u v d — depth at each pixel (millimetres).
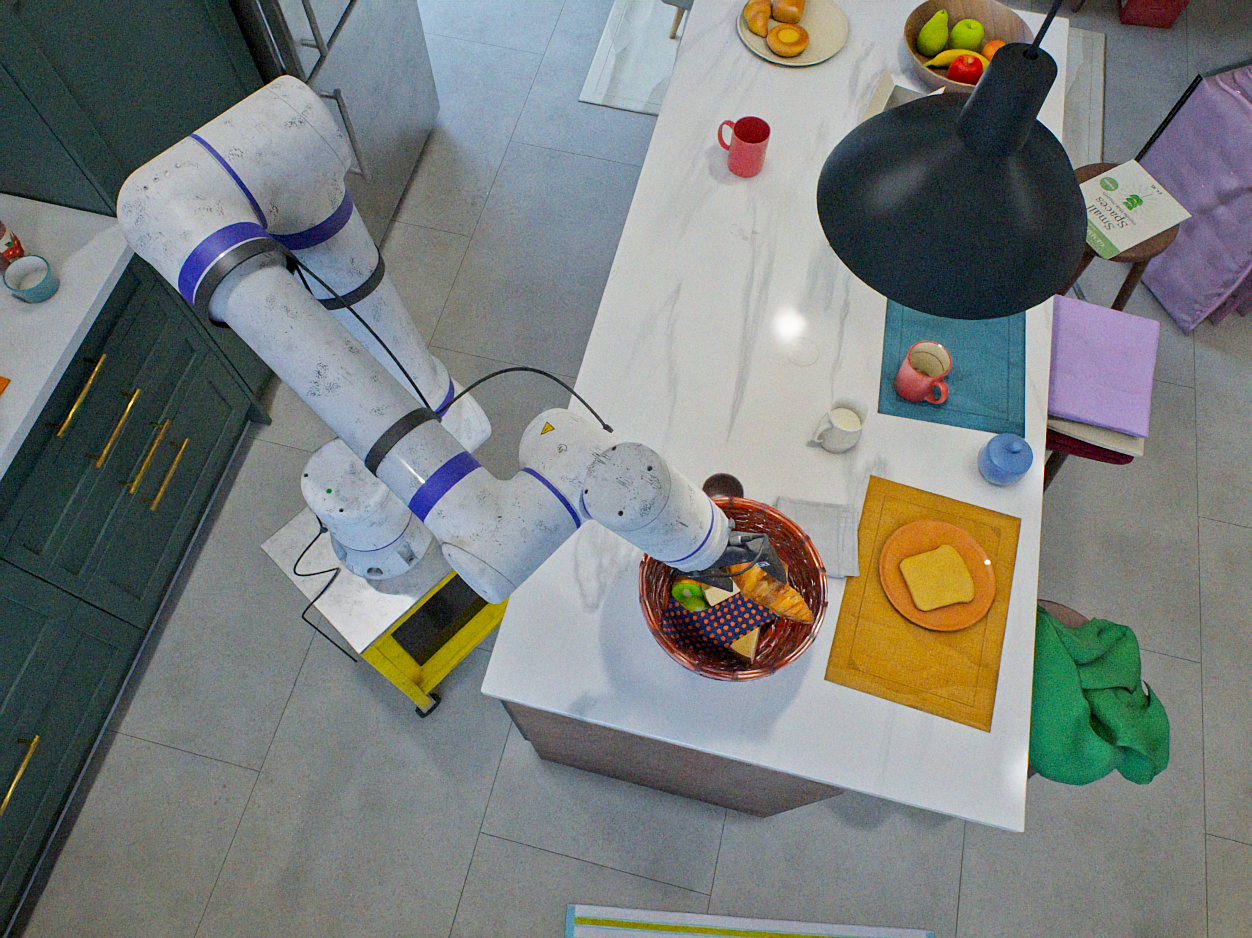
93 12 1656
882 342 1736
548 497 1007
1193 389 2747
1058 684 1627
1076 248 798
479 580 977
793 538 1441
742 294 1780
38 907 2133
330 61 2321
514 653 1479
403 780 2258
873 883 2167
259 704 2333
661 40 3347
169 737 2297
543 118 3191
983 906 2148
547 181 3070
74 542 1930
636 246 1827
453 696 2345
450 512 991
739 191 1889
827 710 1444
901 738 1426
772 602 1227
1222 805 2247
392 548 1643
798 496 1599
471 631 2194
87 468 1924
